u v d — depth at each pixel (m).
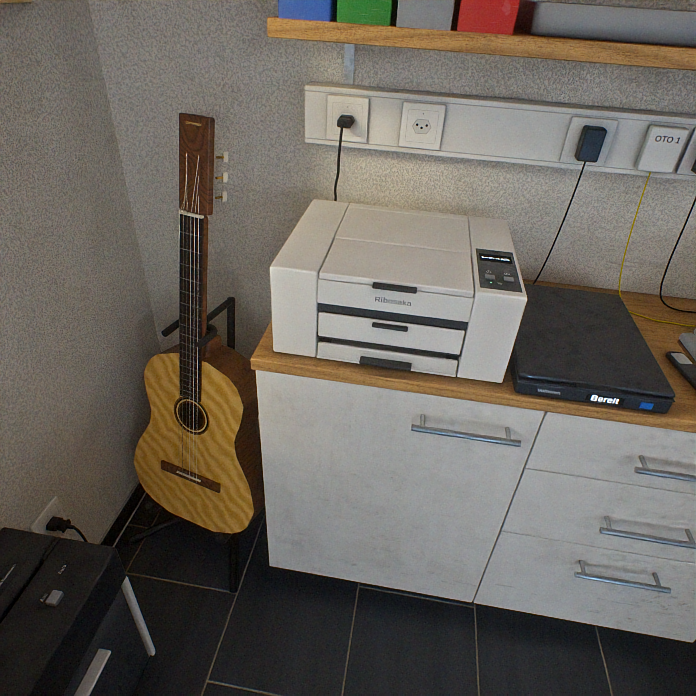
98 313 1.192
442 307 0.802
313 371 0.888
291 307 0.848
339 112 1.002
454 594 1.233
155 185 1.222
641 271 1.156
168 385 1.194
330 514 1.127
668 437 0.856
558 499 0.985
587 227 1.118
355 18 0.716
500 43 0.702
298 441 1.006
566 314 0.996
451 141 1.009
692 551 1.010
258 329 1.424
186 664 1.162
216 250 1.299
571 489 0.964
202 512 1.308
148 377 1.210
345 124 0.970
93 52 1.052
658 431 0.852
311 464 1.040
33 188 0.939
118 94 1.112
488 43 0.704
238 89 1.067
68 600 0.844
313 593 1.313
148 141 1.162
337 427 0.967
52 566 0.890
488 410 0.884
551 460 0.929
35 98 0.915
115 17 1.025
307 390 0.924
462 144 1.009
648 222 1.092
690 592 1.086
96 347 1.203
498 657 1.210
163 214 1.264
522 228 1.142
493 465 0.959
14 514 1.005
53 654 0.780
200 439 1.217
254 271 1.317
